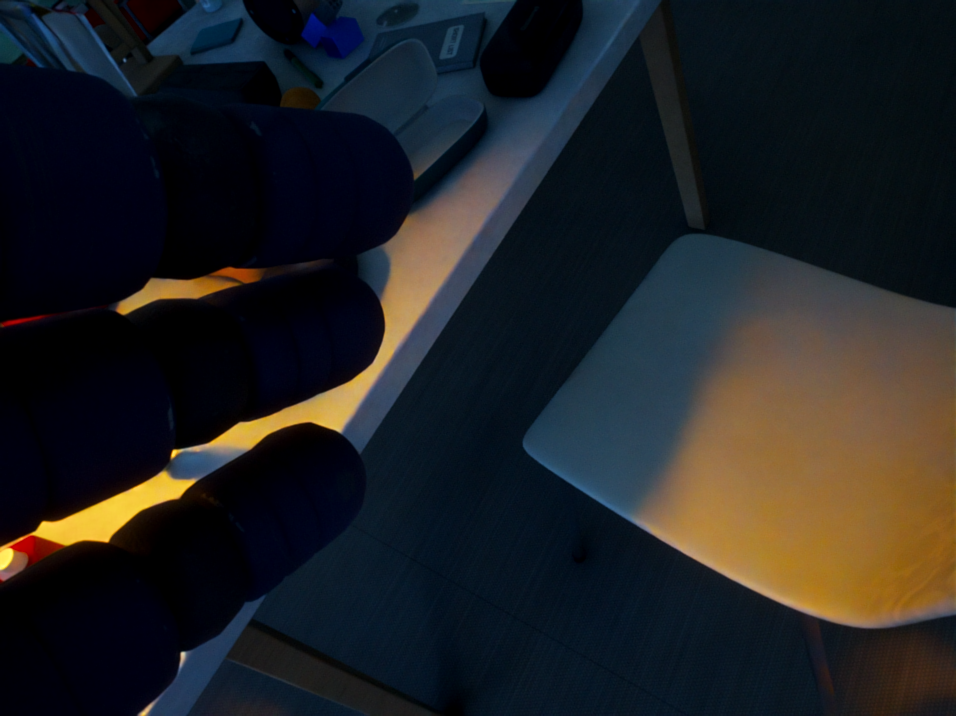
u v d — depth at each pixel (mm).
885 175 1430
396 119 672
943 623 936
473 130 641
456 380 1426
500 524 1206
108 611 56
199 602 62
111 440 53
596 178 1679
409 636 1133
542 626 1082
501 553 1173
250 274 583
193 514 66
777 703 935
